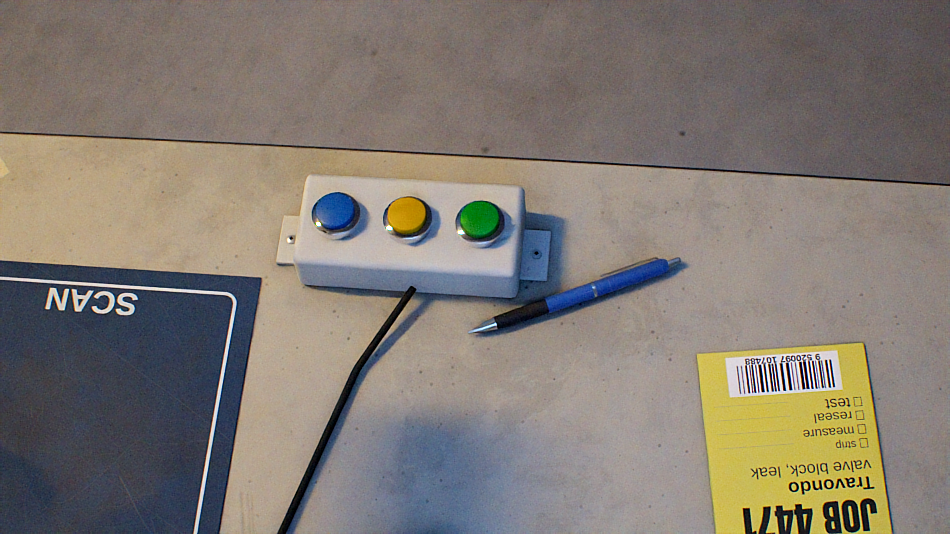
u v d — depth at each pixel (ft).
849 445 3.156
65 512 3.175
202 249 3.443
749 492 3.123
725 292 3.335
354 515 3.151
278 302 3.375
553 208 3.447
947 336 3.263
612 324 3.314
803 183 3.445
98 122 7.243
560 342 3.302
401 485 3.176
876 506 3.095
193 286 3.398
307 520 3.151
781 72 7.184
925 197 3.415
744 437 3.177
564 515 3.130
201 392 3.284
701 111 7.108
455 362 3.293
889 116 7.051
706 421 3.197
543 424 3.221
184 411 3.266
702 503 3.127
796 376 3.231
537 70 7.249
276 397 3.276
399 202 3.291
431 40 7.354
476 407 3.245
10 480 3.212
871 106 7.080
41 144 3.590
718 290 3.338
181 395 3.283
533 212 3.445
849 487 3.116
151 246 3.453
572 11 7.391
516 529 3.122
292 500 3.153
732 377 3.237
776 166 6.960
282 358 3.315
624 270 3.370
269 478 3.195
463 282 3.296
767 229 3.398
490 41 7.335
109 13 7.528
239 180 3.518
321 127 7.166
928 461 3.140
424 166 3.510
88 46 7.445
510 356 3.293
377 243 3.293
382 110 7.191
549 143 7.069
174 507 3.171
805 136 7.024
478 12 7.414
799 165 6.957
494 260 3.262
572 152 7.042
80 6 7.558
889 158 6.952
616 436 3.201
